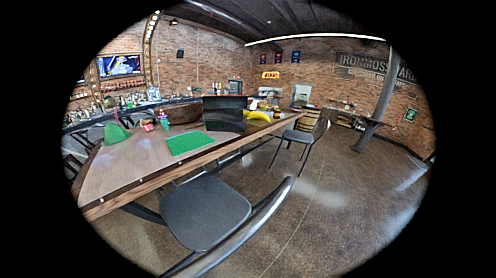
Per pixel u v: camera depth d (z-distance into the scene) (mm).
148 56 1860
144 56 1765
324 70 3716
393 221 416
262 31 3067
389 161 1550
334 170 1417
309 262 361
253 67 5921
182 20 1634
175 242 484
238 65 5171
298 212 842
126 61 1432
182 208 372
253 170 1432
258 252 494
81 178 134
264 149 1959
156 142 421
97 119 656
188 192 459
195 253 197
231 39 3697
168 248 416
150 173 247
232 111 482
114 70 1335
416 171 1017
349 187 1066
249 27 2103
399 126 2458
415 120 1747
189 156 347
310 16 1407
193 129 583
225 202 433
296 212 845
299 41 3372
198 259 62
